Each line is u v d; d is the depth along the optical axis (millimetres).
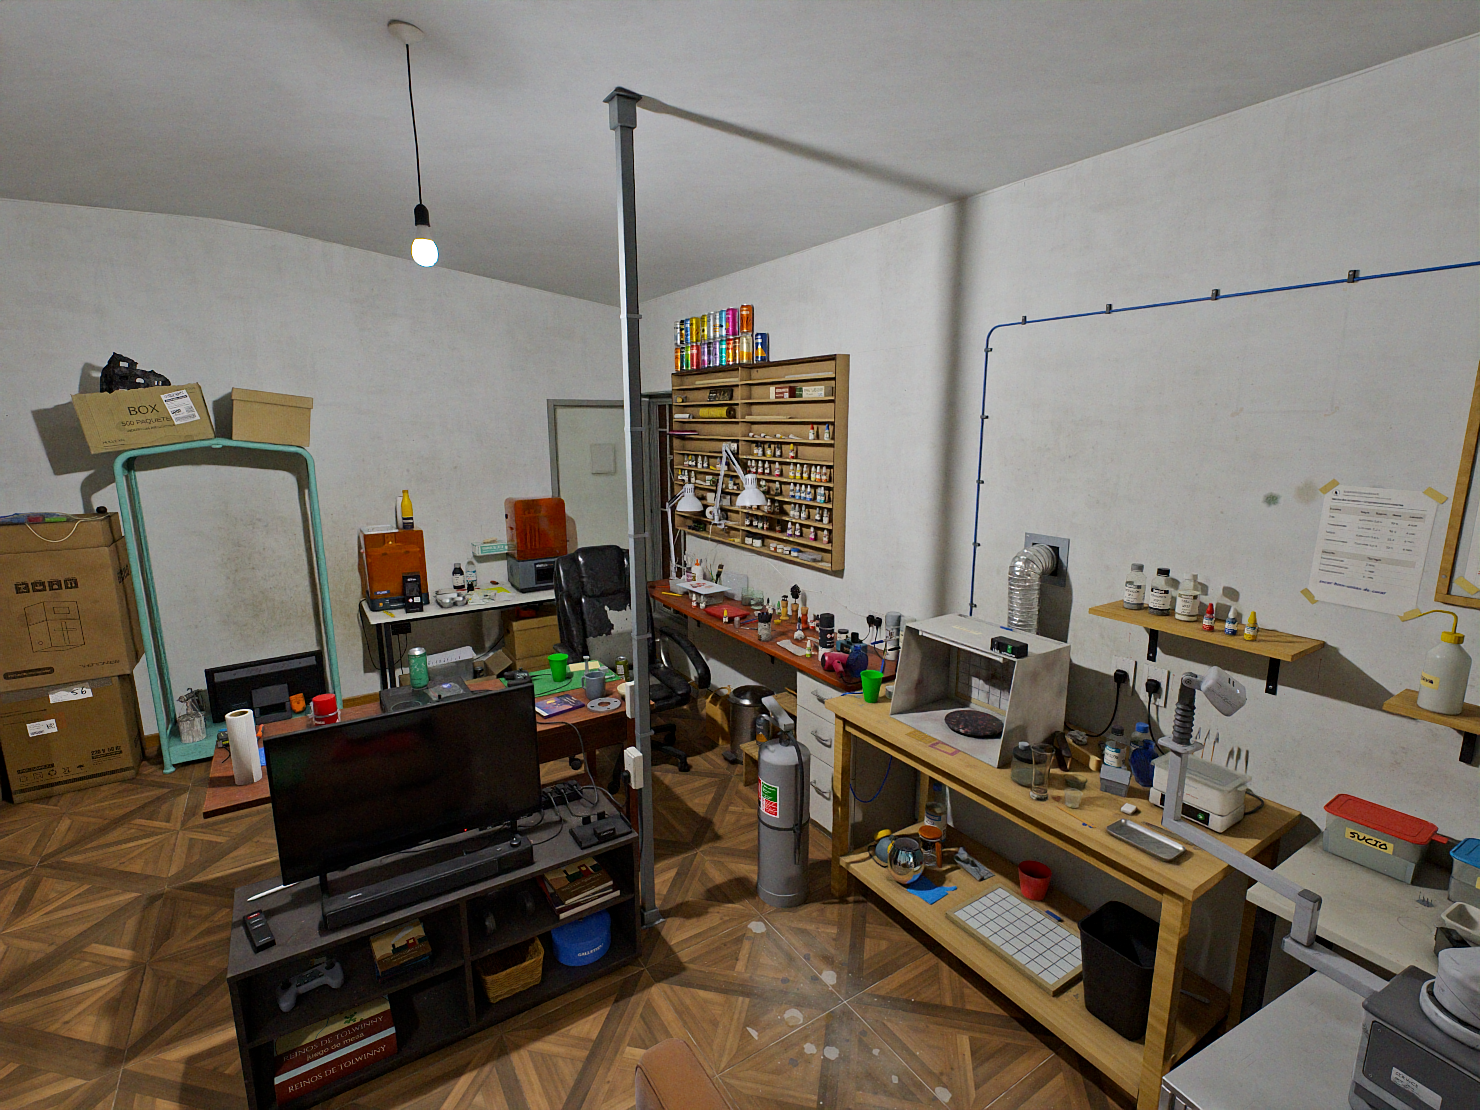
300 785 1947
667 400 5091
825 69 1863
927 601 2955
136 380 3770
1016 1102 1927
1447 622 1618
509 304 4728
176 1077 2010
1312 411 1787
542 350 4893
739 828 3218
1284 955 1972
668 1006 2246
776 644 3294
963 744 2271
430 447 4605
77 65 2167
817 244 3281
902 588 3070
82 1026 2180
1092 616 2344
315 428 4244
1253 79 1718
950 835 2849
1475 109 1496
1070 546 2384
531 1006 2238
